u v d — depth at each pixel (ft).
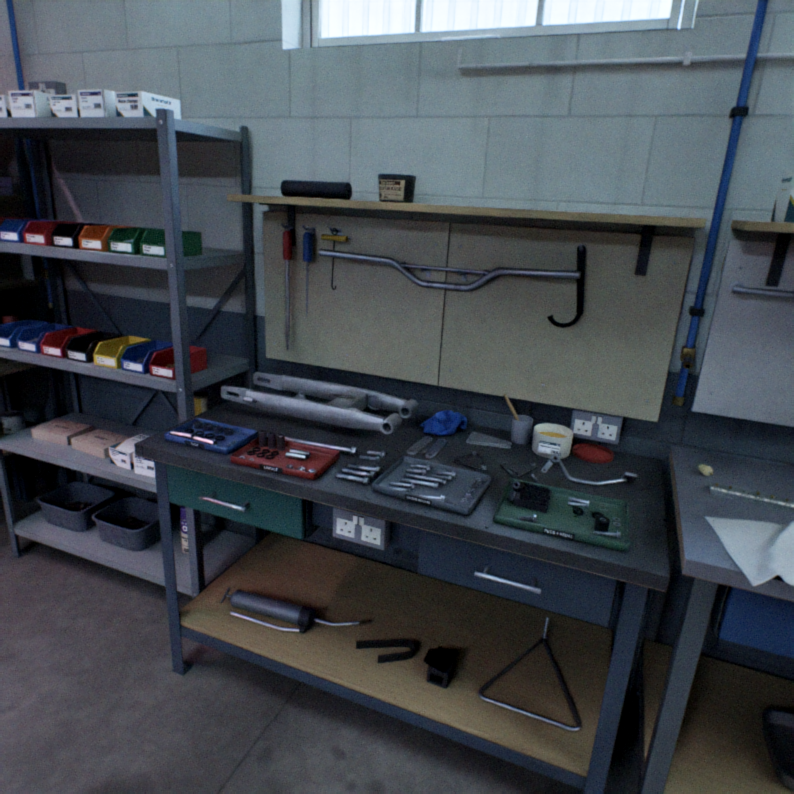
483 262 5.809
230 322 7.340
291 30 6.191
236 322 7.305
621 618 4.229
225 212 6.922
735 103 4.780
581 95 5.184
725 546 3.965
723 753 4.967
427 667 5.726
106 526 7.708
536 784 5.380
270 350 7.086
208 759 5.460
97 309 8.152
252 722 5.865
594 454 5.755
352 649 5.907
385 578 7.042
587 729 5.131
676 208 5.146
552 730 5.104
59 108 5.995
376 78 5.822
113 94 5.780
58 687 6.159
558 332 5.720
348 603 6.575
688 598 4.033
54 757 5.405
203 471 5.246
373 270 6.283
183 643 6.842
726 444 5.526
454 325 6.106
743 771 4.815
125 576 7.969
